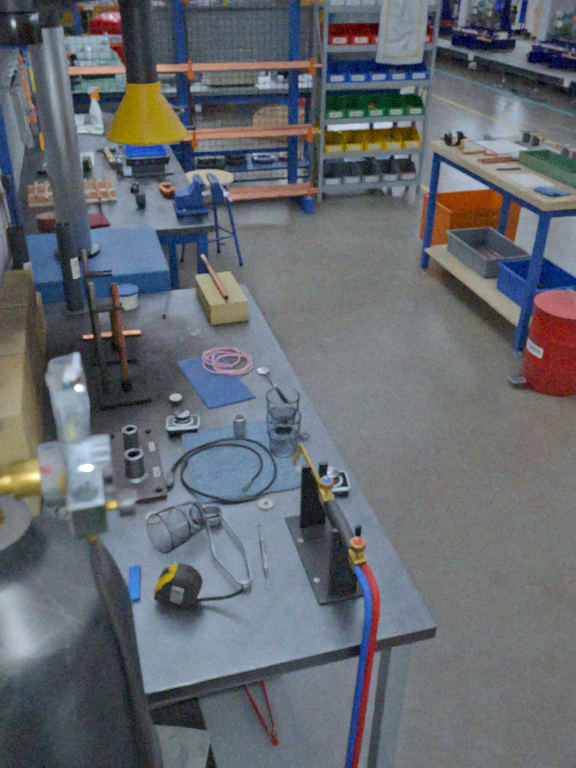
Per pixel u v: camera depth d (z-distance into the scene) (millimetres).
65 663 587
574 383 3241
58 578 612
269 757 1628
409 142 5699
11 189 2540
